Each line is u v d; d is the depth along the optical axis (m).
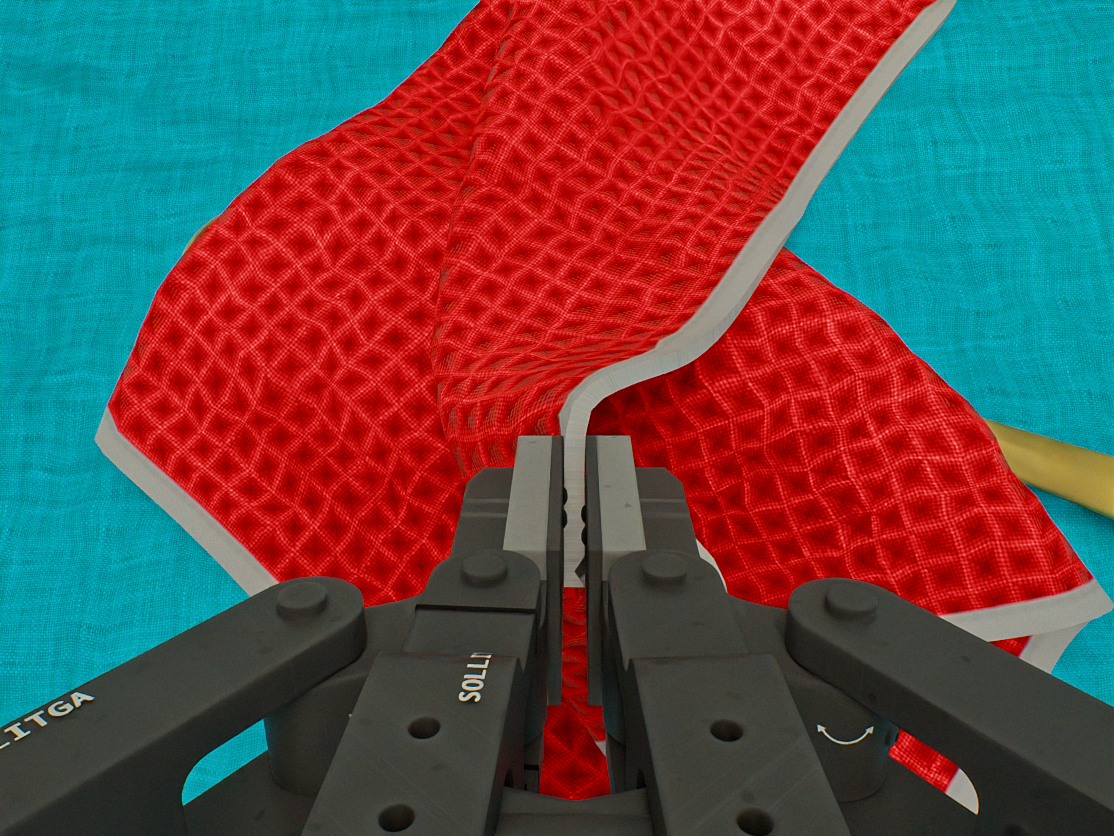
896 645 0.090
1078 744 0.077
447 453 0.196
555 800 0.075
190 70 0.259
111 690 0.085
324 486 0.200
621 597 0.098
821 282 0.193
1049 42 0.252
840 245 0.233
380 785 0.067
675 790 0.066
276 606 0.097
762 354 0.185
